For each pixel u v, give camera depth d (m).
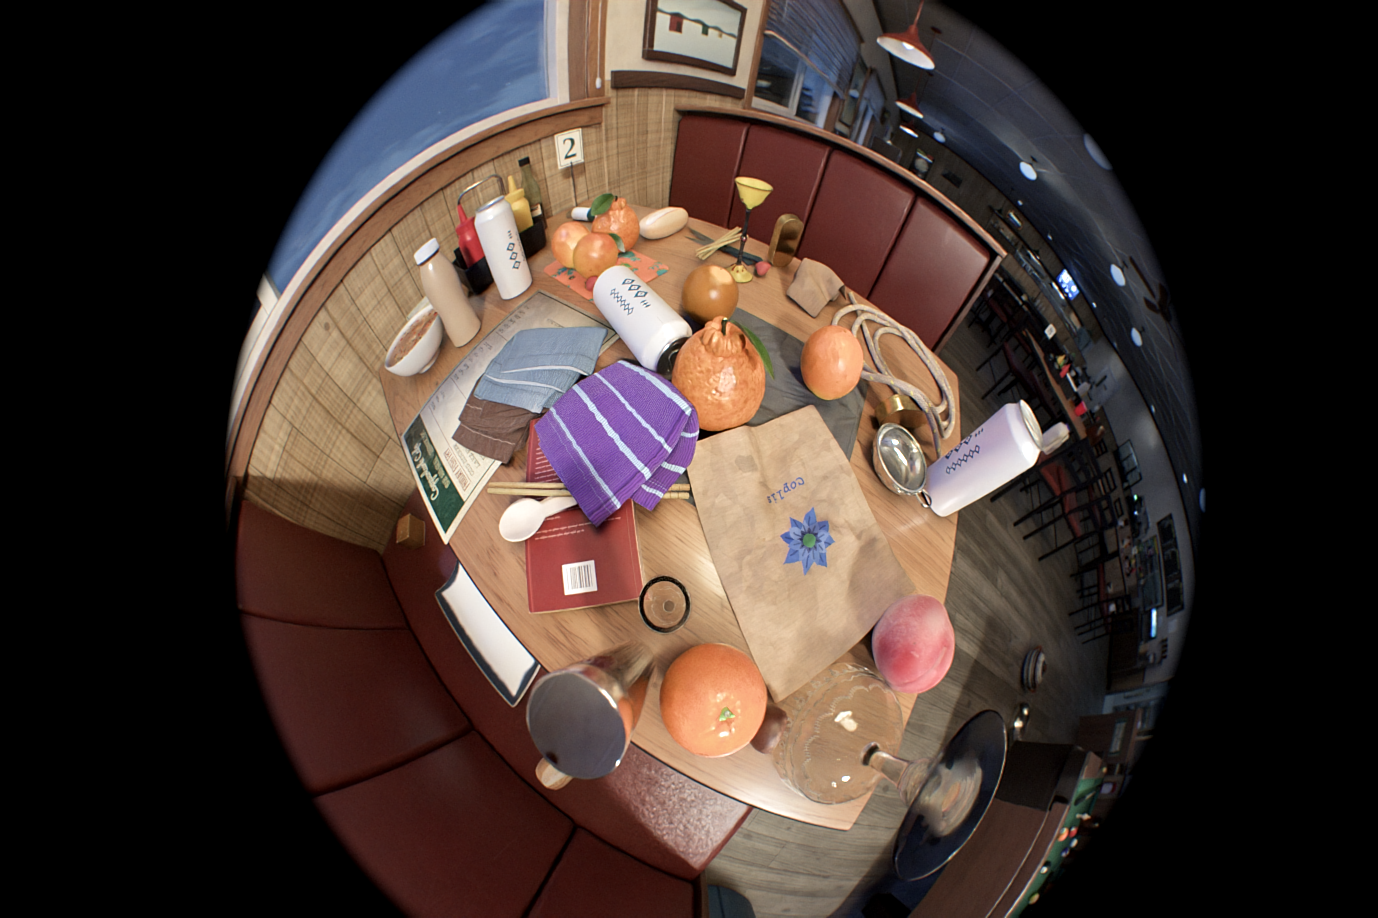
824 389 0.292
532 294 0.361
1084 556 1.390
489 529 0.230
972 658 0.928
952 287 0.534
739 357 0.223
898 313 0.713
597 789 0.350
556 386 0.269
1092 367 2.717
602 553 0.222
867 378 0.330
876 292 0.712
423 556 0.441
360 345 0.208
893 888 0.399
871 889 0.428
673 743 0.190
